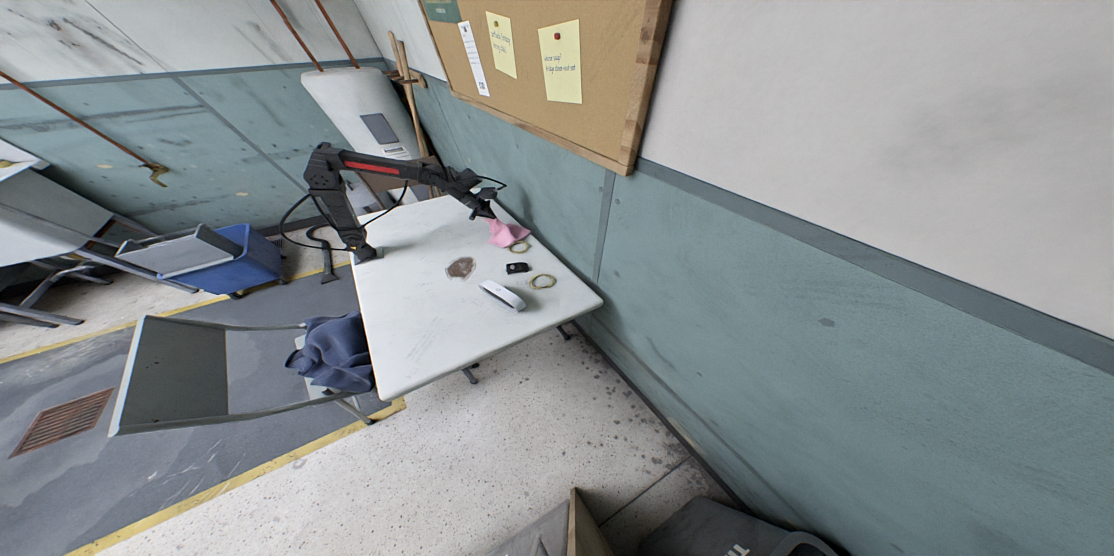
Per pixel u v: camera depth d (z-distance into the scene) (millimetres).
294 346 1410
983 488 271
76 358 1389
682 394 770
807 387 383
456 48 672
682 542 720
